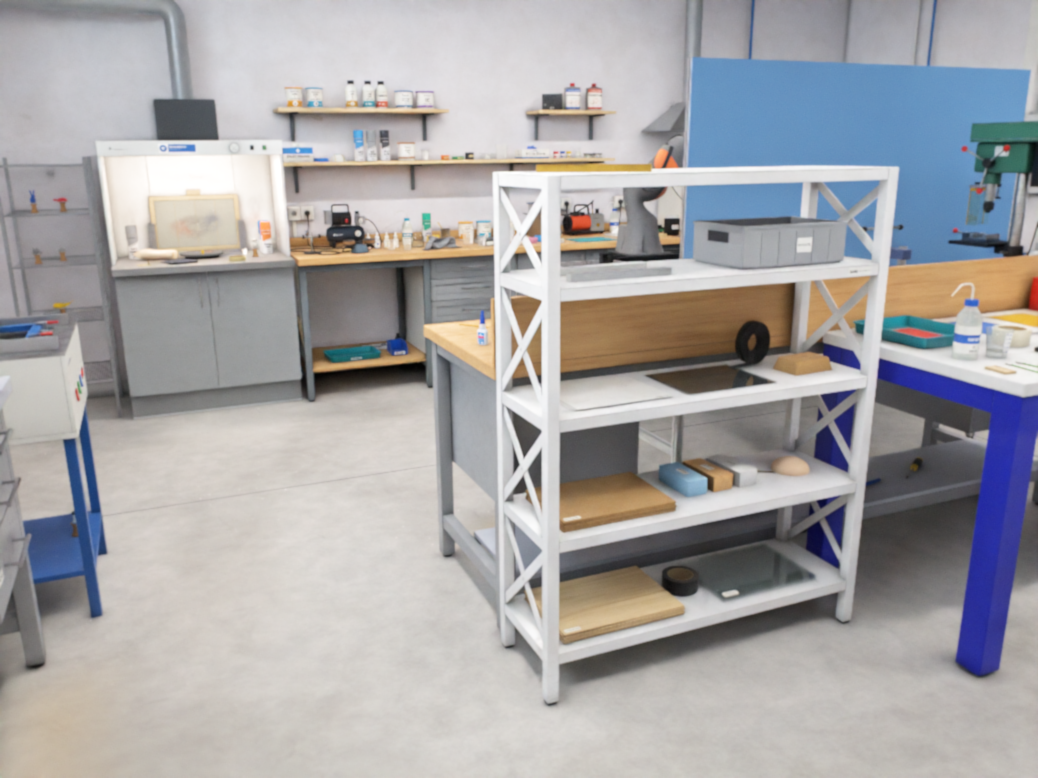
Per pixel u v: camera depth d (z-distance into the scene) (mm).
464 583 3092
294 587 3077
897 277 3011
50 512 3746
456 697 2447
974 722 2317
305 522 3618
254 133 5513
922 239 4033
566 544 2293
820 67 3575
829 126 3666
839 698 2424
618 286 2162
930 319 2901
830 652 2646
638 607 2546
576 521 2340
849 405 2688
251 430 4829
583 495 2507
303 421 4981
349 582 3108
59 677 2560
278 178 5198
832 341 2880
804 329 2838
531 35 6068
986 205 3543
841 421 2932
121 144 4706
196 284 4945
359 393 5548
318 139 5676
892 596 2972
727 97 3435
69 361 2743
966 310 2522
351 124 5735
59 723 2353
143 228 5272
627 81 6442
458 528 3120
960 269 3122
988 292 3208
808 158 3663
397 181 5949
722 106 3437
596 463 2771
